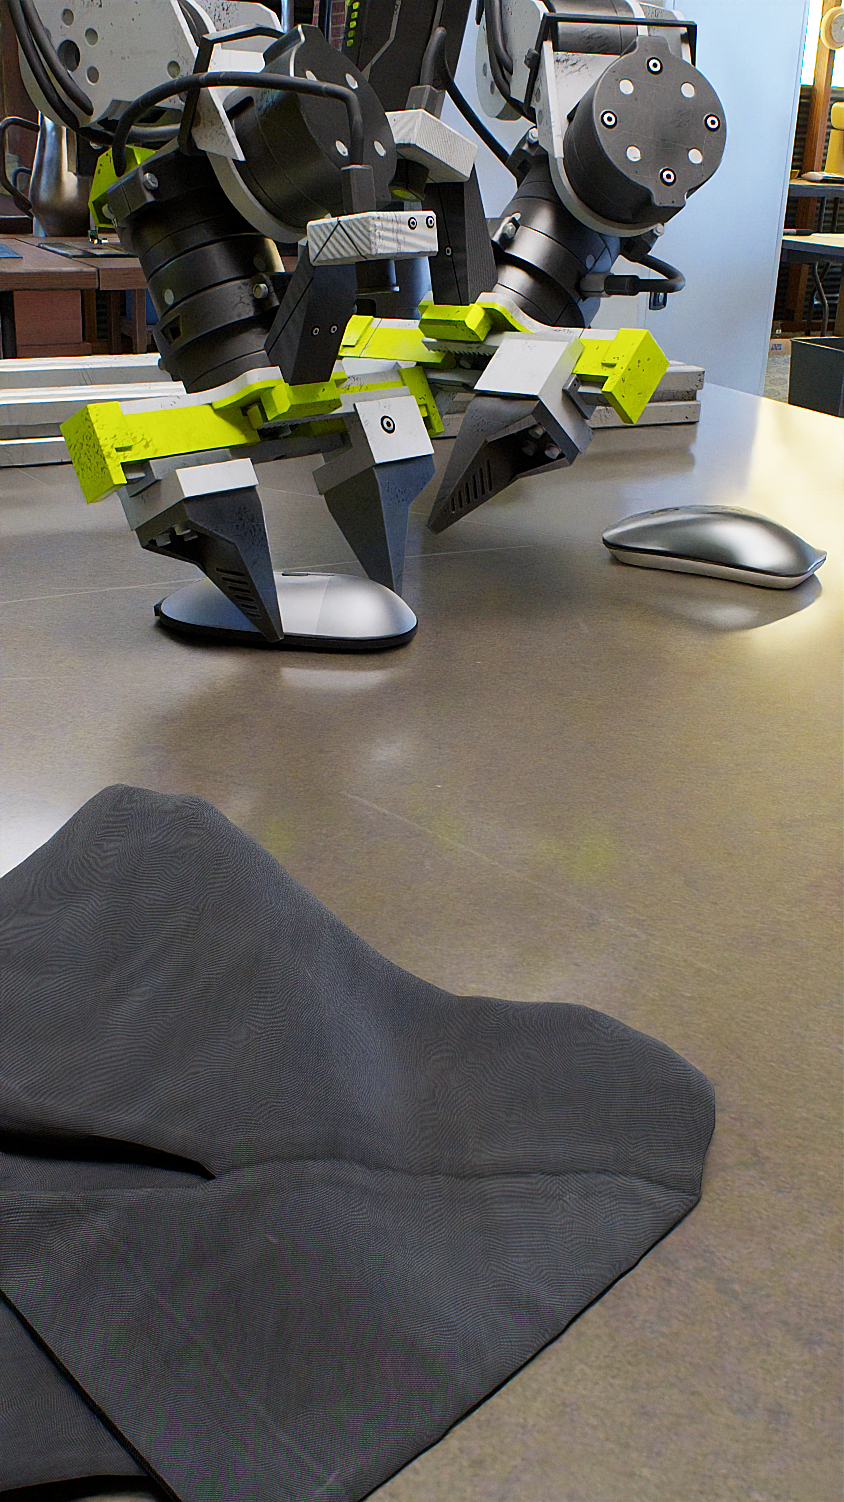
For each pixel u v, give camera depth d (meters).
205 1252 0.271
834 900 0.434
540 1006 0.351
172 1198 0.279
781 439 1.080
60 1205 0.277
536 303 0.659
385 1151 0.303
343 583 0.624
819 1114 0.339
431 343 0.680
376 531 0.652
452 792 0.493
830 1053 0.362
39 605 0.659
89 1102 0.296
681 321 2.445
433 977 0.387
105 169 0.626
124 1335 0.257
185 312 0.602
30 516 0.800
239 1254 0.272
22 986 0.322
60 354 5.730
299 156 0.565
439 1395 0.256
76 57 0.616
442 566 0.740
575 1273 0.286
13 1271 0.263
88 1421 0.245
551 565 0.749
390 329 0.719
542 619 0.668
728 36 2.322
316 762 0.512
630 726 0.553
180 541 0.603
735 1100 0.343
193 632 0.622
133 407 0.576
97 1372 0.250
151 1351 0.256
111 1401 0.246
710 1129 0.321
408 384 0.680
